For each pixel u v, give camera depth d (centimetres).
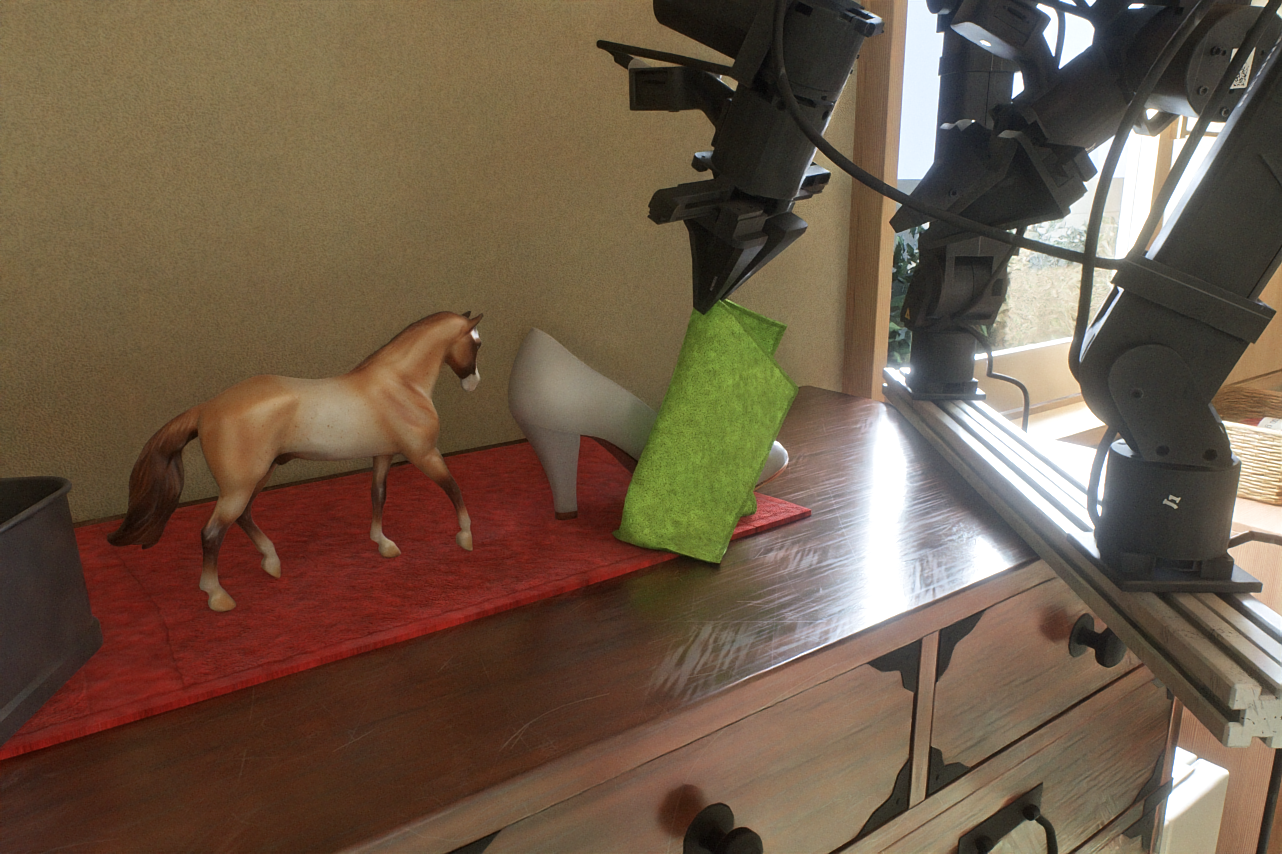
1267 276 42.8
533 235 85.6
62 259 64.3
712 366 60.8
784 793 49.1
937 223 59.1
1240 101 44.4
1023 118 58.2
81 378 66.4
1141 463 46.8
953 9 79.5
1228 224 42.7
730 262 56.0
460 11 77.3
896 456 81.1
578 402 61.3
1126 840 78.8
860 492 71.8
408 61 75.6
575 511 65.4
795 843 50.6
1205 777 120.4
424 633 49.7
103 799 36.5
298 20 70.1
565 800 40.0
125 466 69.3
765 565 58.2
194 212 68.6
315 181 73.2
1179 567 47.2
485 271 83.5
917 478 75.0
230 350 72.0
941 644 55.1
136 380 68.6
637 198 91.6
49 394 65.5
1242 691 38.1
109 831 34.7
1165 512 46.5
